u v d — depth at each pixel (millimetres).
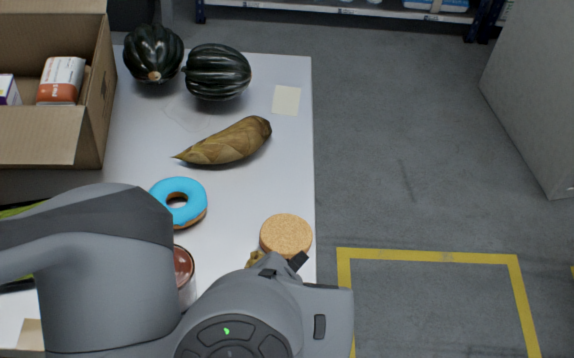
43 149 842
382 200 2139
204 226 972
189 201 963
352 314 514
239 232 970
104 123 1043
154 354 371
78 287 390
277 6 2605
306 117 1144
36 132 862
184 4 2763
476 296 1924
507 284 1961
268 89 1184
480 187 2213
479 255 2024
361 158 2255
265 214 997
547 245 2073
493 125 2425
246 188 1027
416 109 2446
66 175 1013
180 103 1141
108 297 392
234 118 1127
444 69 2620
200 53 1090
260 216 993
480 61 2677
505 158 2316
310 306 502
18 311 853
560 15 1982
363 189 2163
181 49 1134
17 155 832
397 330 1829
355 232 2044
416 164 2259
